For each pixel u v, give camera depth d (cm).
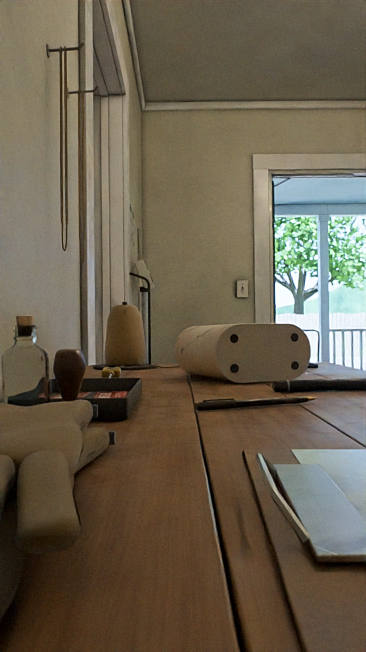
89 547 20.4
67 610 15.8
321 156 354.2
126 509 24.7
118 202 232.9
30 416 30.9
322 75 319.1
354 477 28.0
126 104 234.0
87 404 35.9
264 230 354.0
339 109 356.6
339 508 22.3
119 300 232.7
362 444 38.0
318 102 353.6
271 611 15.6
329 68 310.4
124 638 14.4
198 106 353.5
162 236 356.0
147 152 356.3
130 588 17.2
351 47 286.9
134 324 111.3
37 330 89.9
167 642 14.2
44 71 96.3
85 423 34.8
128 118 243.1
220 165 356.3
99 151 233.1
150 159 356.3
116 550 20.1
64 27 113.9
